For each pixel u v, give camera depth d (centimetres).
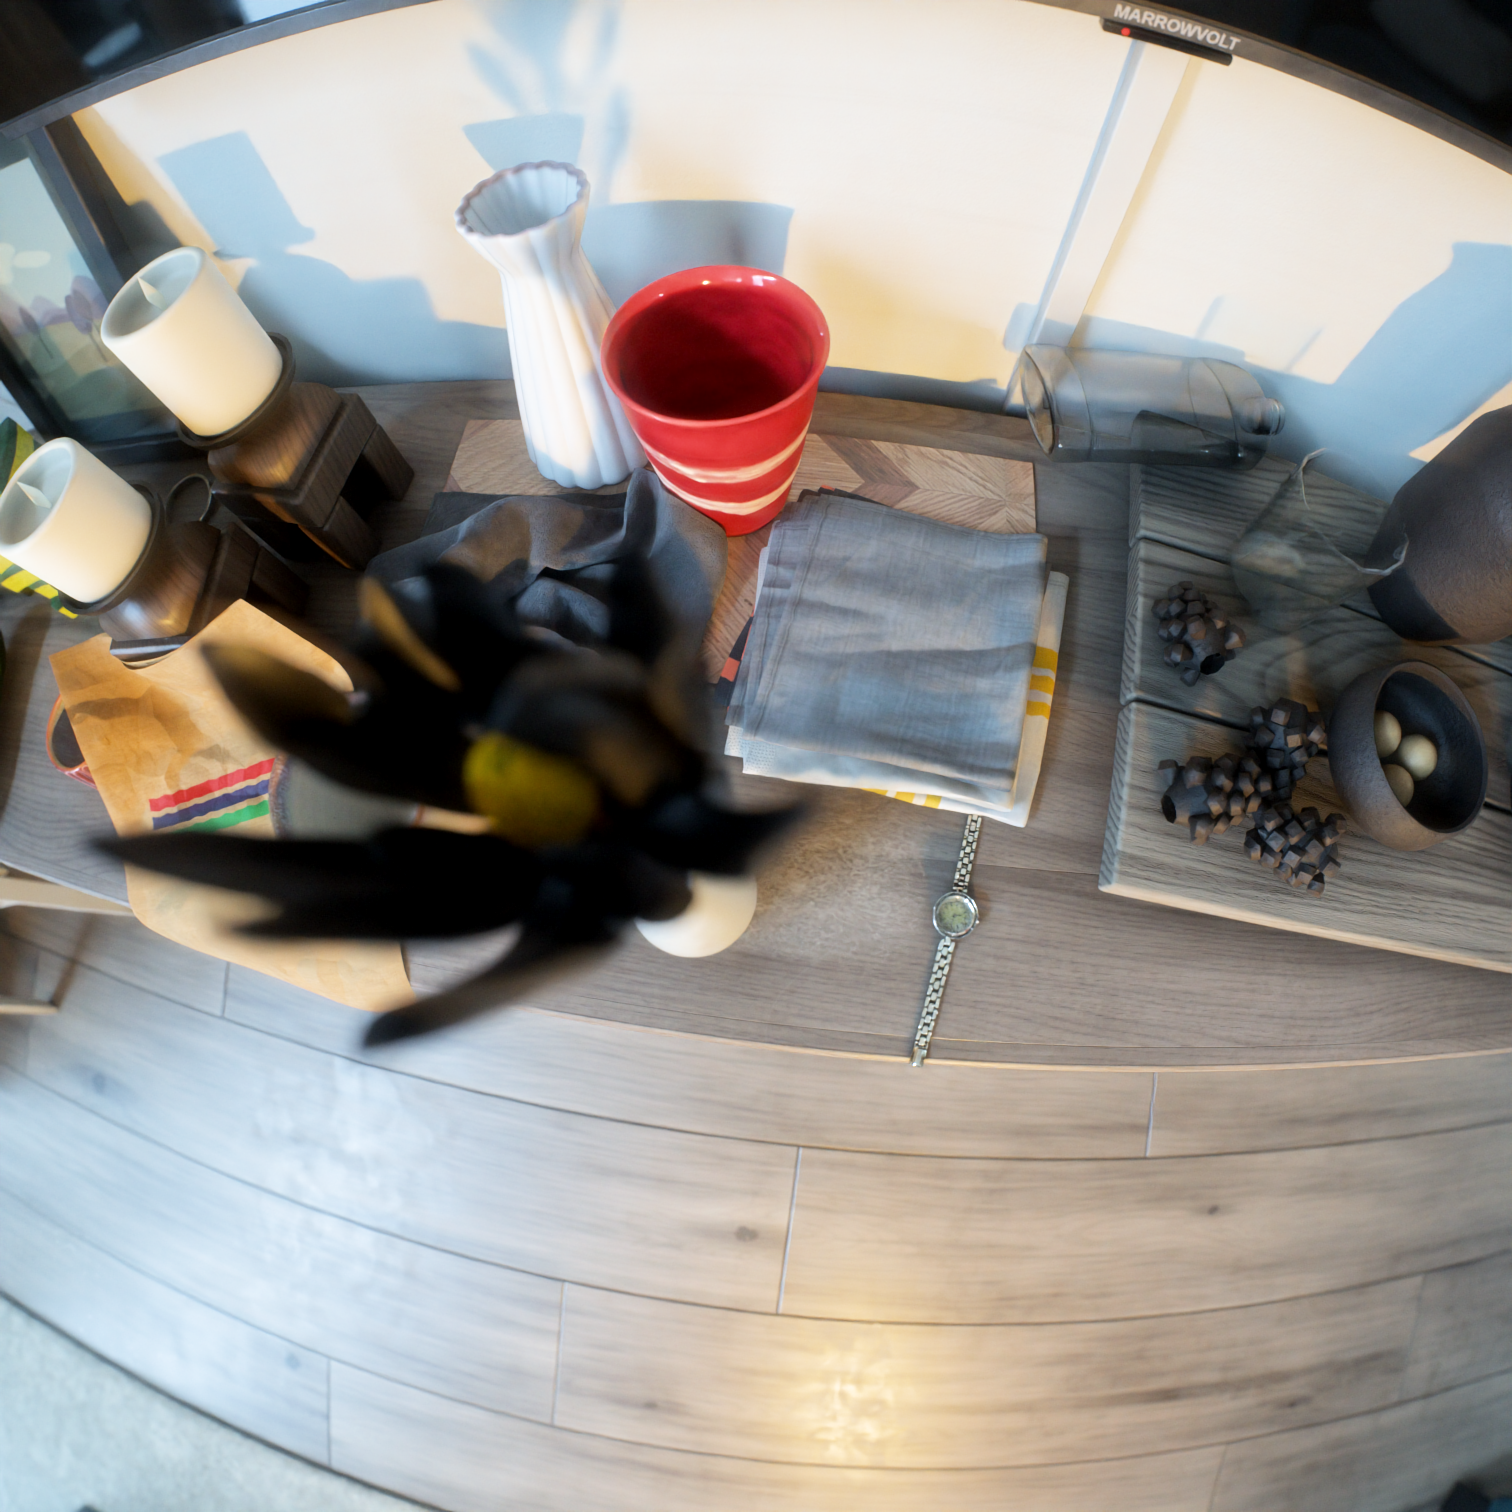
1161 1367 76.1
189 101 27.6
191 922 40.3
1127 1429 73.6
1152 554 40.9
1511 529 26.9
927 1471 73.5
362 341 50.4
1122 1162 84.9
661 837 14.0
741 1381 78.3
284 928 6.9
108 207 31.4
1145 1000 38.6
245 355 30.5
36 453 26.2
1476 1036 36.5
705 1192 85.7
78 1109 86.3
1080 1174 84.8
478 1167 86.4
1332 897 35.2
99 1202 82.2
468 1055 90.5
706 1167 86.6
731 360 40.8
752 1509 72.4
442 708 14.1
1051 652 43.3
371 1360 78.0
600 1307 81.3
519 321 35.1
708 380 42.1
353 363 53.0
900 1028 38.7
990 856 41.0
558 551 42.6
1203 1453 71.2
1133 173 29.9
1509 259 26.4
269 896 9.4
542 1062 90.3
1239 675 38.8
